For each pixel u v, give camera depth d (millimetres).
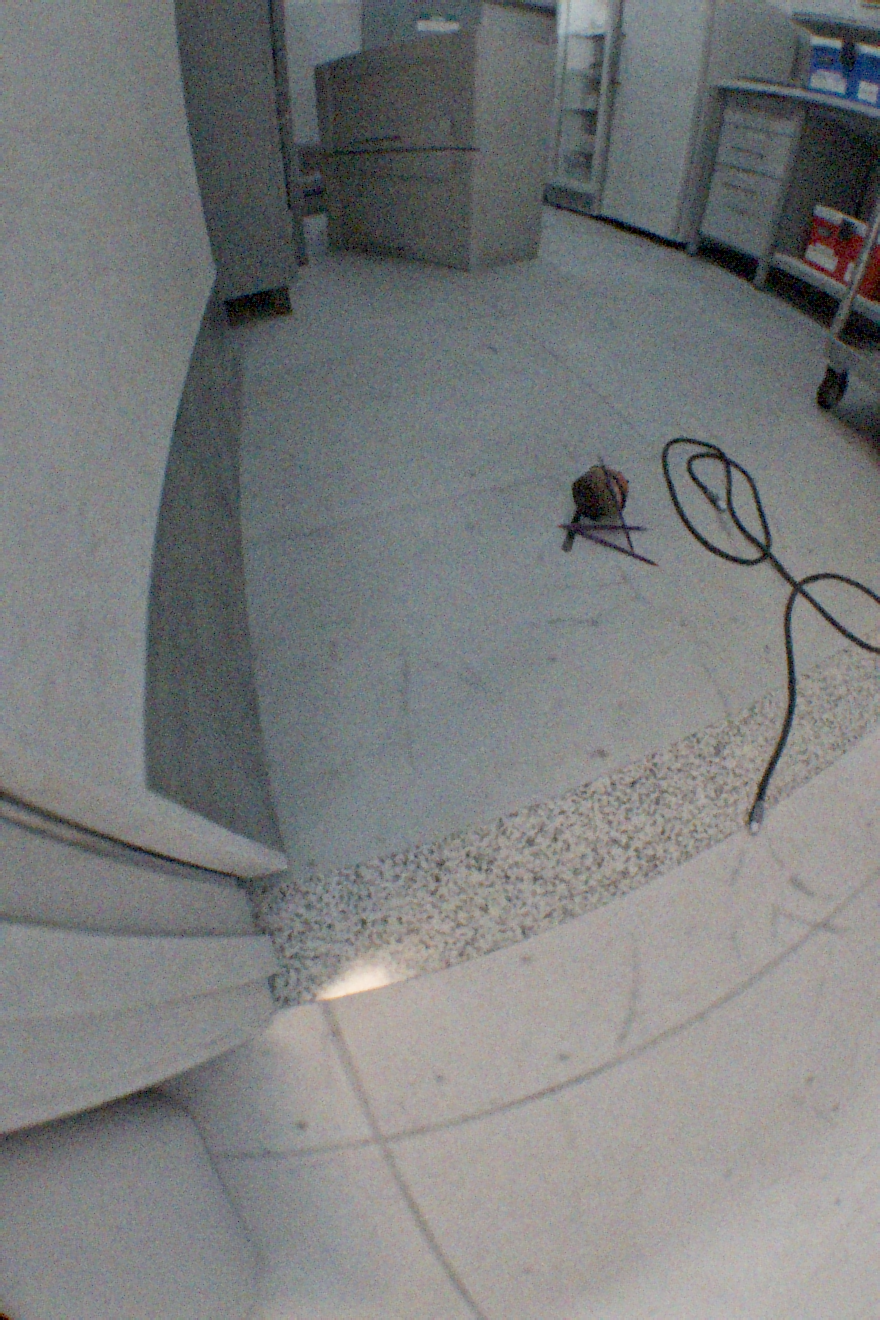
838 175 1040
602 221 2129
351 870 336
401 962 294
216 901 262
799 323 1250
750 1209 127
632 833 354
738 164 1207
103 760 144
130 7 121
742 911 306
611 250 1569
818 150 951
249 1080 225
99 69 123
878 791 355
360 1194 170
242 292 917
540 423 694
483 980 287
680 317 1076
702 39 855
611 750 398
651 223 1742
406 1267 122
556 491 598
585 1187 174
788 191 1086
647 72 1194
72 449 165
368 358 831
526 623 477
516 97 845
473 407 718
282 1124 205
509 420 697
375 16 1357
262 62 495
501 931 310
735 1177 156
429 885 331
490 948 302
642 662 451
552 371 806
